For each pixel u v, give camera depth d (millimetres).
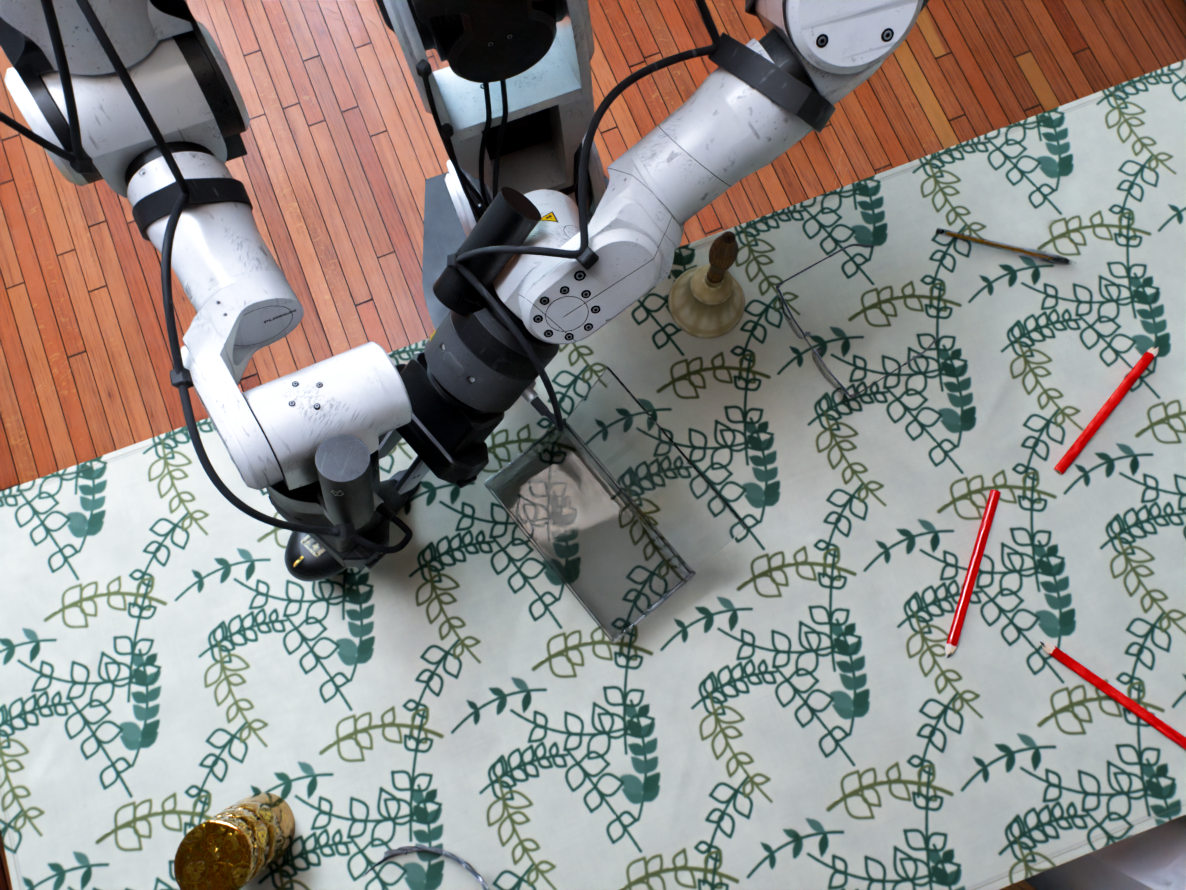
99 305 1710
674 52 1801
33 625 803
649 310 855
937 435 825
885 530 808
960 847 752
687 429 830
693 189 542
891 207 872
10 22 491
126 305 1709
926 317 849
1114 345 840
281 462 524
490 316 596
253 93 1798
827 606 794
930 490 814
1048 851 750
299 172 1761
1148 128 885
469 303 591
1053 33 1794
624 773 768
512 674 787
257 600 804
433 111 753
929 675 781
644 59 1802
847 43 465
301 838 762
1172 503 808
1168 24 1793
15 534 821
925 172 879
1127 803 757
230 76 562
